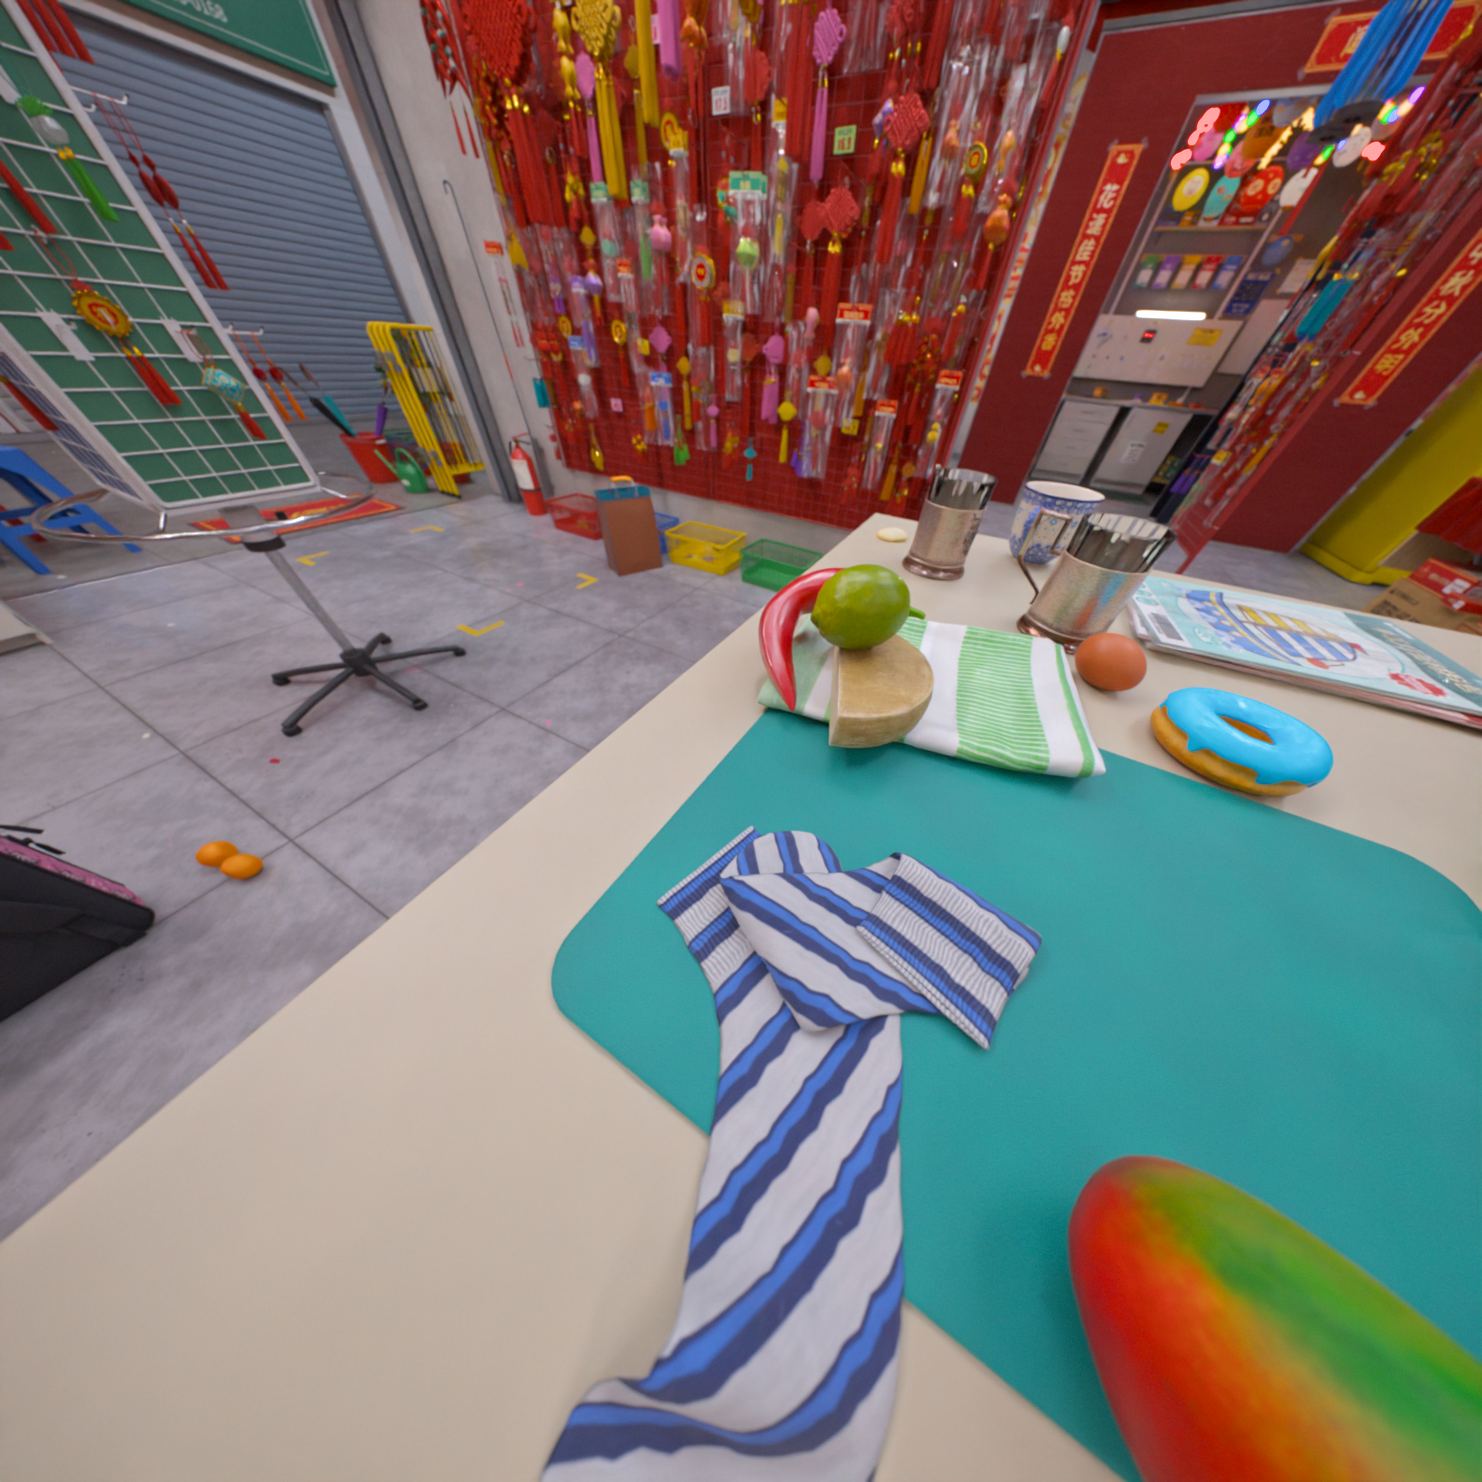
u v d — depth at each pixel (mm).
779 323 1718
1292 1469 68
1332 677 360
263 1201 122
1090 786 265
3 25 608
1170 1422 81
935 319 1411
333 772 1147
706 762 262
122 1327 106
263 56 3540
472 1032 155
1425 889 224
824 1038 156
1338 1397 69
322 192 4149
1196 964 187
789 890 186
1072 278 2931
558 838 216
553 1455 96
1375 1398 68
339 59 1868
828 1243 119
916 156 1301
